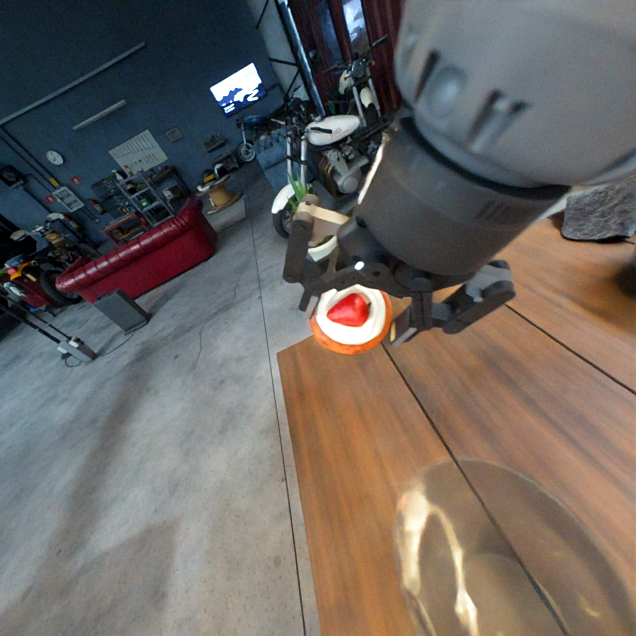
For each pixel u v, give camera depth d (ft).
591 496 0.762
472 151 0.287
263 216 14.453
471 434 0.955
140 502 5.268
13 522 6.291
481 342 1.174
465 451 0.928
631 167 0.267
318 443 1.151
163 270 12.747
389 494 0.929
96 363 10.215
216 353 7.622
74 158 27.195
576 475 0.796
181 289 11.958
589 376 0.944
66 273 12.682
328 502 0.985
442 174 0.333
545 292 1.219
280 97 27.953
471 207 0.342
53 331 15.058
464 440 0.951
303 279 0.685
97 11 22.971
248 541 4.054
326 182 9.865
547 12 0.199
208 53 25.274
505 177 0.326
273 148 13.636
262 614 3.468
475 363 1.121
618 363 0.941
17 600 4.993
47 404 9.483
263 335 7.336
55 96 24.760
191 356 8.016
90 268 11.804
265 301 8.487
